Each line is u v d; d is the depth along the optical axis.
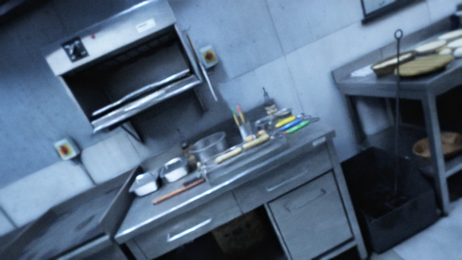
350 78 1.650
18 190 1.496
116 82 1.442
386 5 1.663
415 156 1.425
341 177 1.087
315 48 1.645
